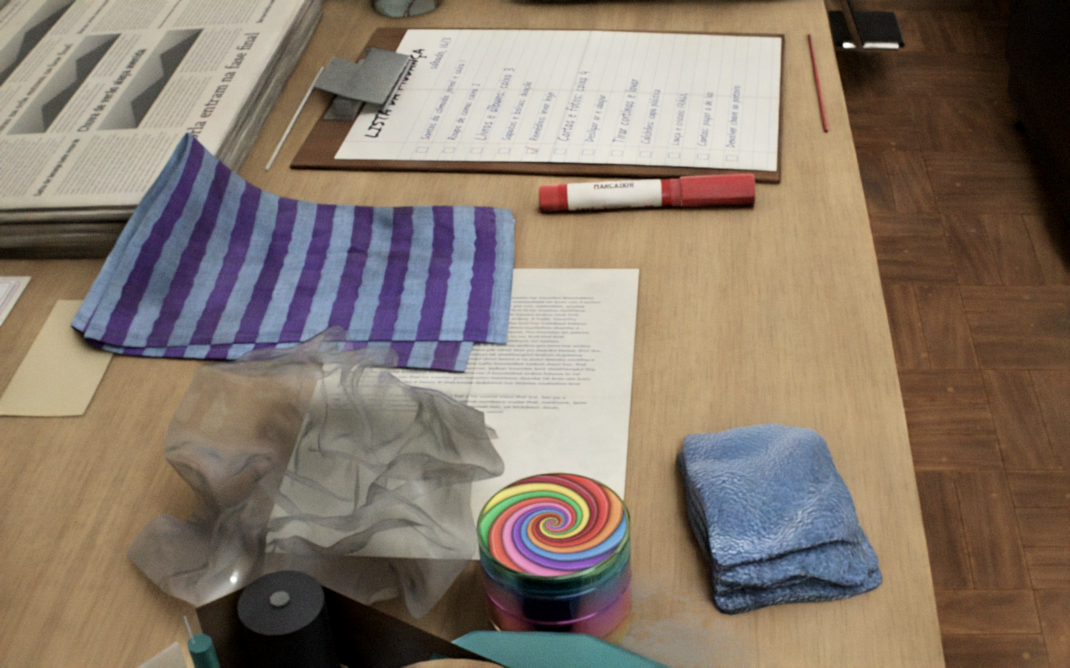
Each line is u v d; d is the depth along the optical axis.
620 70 1.020
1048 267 2.086
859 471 0.660
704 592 0.604
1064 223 2.185
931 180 2.316
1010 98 2.419
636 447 0.685
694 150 0.915
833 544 0.596
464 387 0.731
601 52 1.047
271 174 0.935
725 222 0.850
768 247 0.824
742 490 0.616
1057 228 2.174
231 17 1.066
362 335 0.767
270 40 1.022
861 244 0.821
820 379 0.720
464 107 0.986
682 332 0.760
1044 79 2.149
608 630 0.570
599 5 1.136
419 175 0.920
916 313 2.009
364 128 0.972
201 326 0.785
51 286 0.839
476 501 0.659
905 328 1.981
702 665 0.570
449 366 0.743
